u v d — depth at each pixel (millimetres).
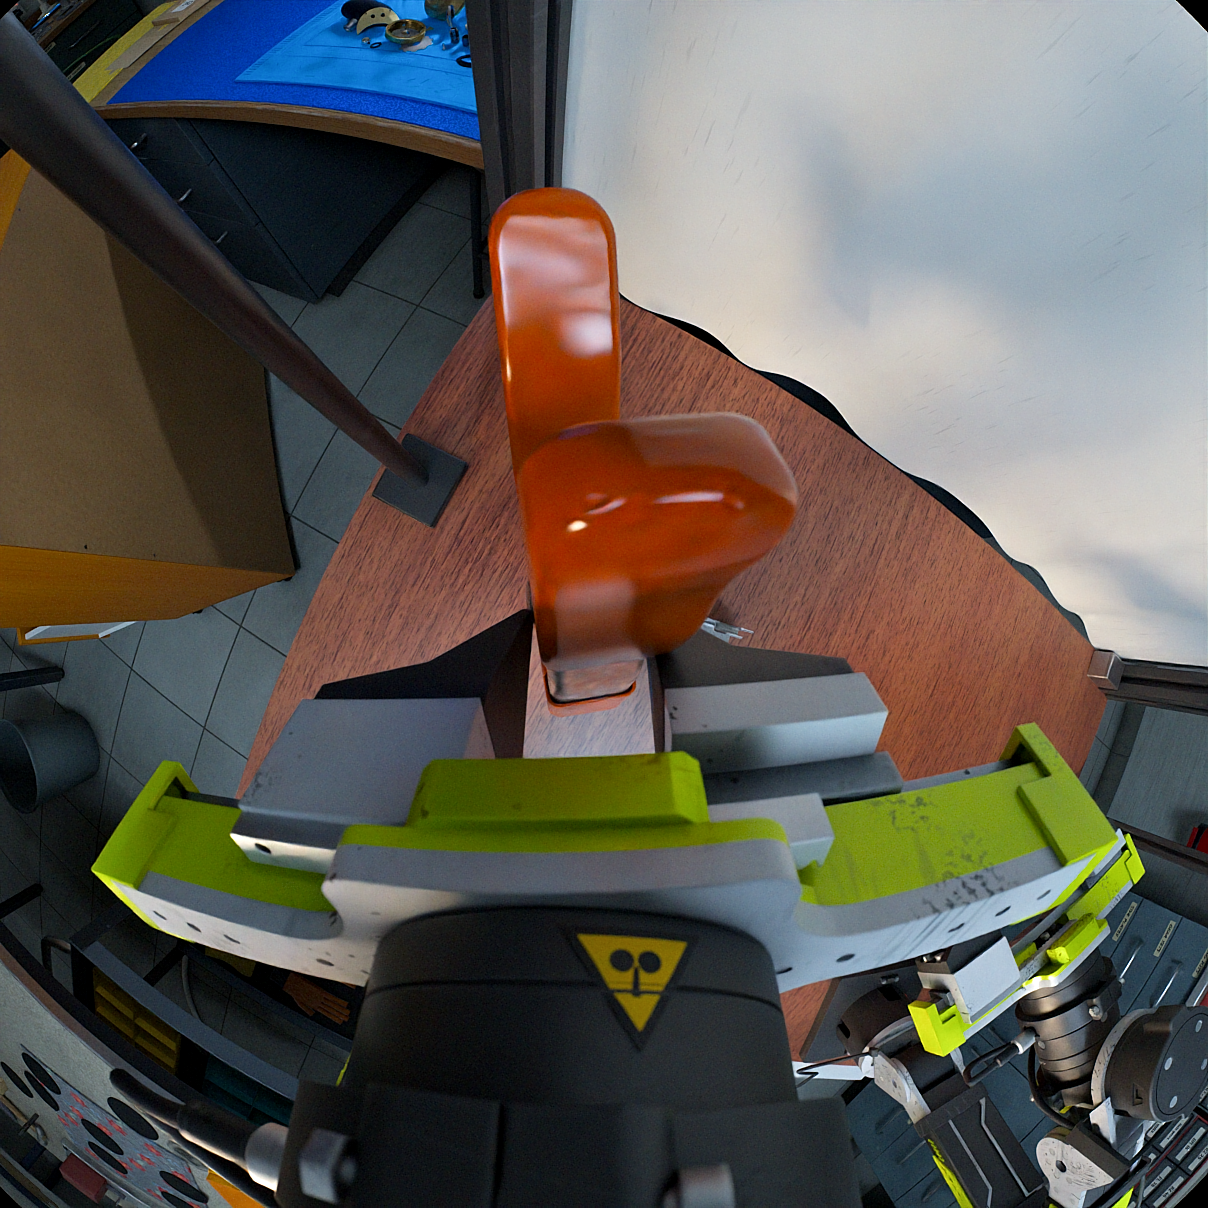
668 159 248
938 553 454
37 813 996
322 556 1105
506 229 91
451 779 58
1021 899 58
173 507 633
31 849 987
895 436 407
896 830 69
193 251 92
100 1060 300
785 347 387
